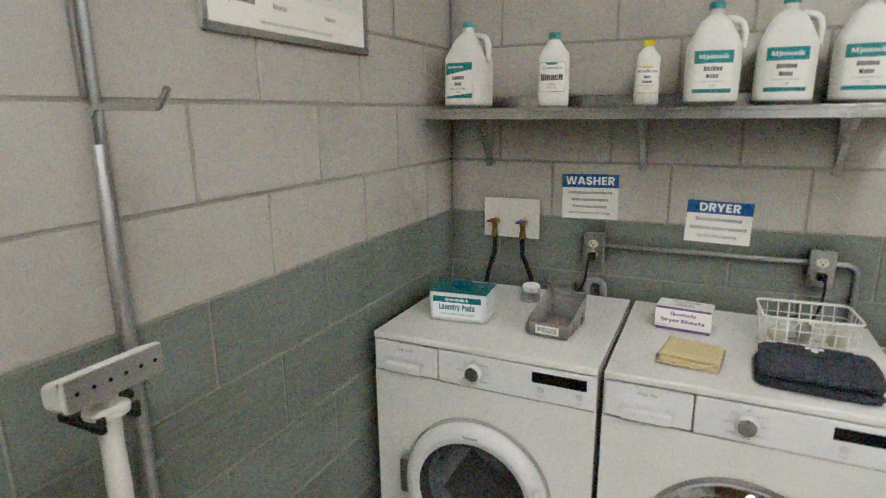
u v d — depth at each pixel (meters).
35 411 0.897
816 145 1.720
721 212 1.868
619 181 1.984
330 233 1.559
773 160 1.775
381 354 1.745
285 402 1.454
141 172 1.027
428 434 1.697
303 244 1.458
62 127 0.896
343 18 1.516
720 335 1.675
